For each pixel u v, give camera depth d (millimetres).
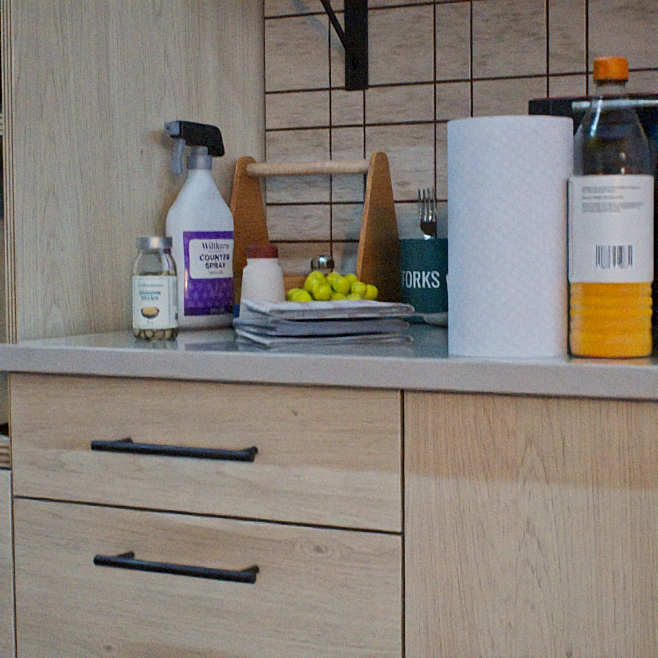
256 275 1739
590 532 1355
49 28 1723
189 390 1555
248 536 1531
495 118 1381
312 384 1447
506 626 1399
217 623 1555
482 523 1405
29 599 1675
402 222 2077
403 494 1452
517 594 1392
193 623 1570
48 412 1646
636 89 1908
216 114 2056
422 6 2044
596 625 1357
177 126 1859
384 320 1544
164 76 1939
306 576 1500
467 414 1406
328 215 2132
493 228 1388
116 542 1612
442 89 2036
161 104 1934
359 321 1585
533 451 1377
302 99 2141
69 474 1637
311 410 1487
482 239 1393
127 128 1868
